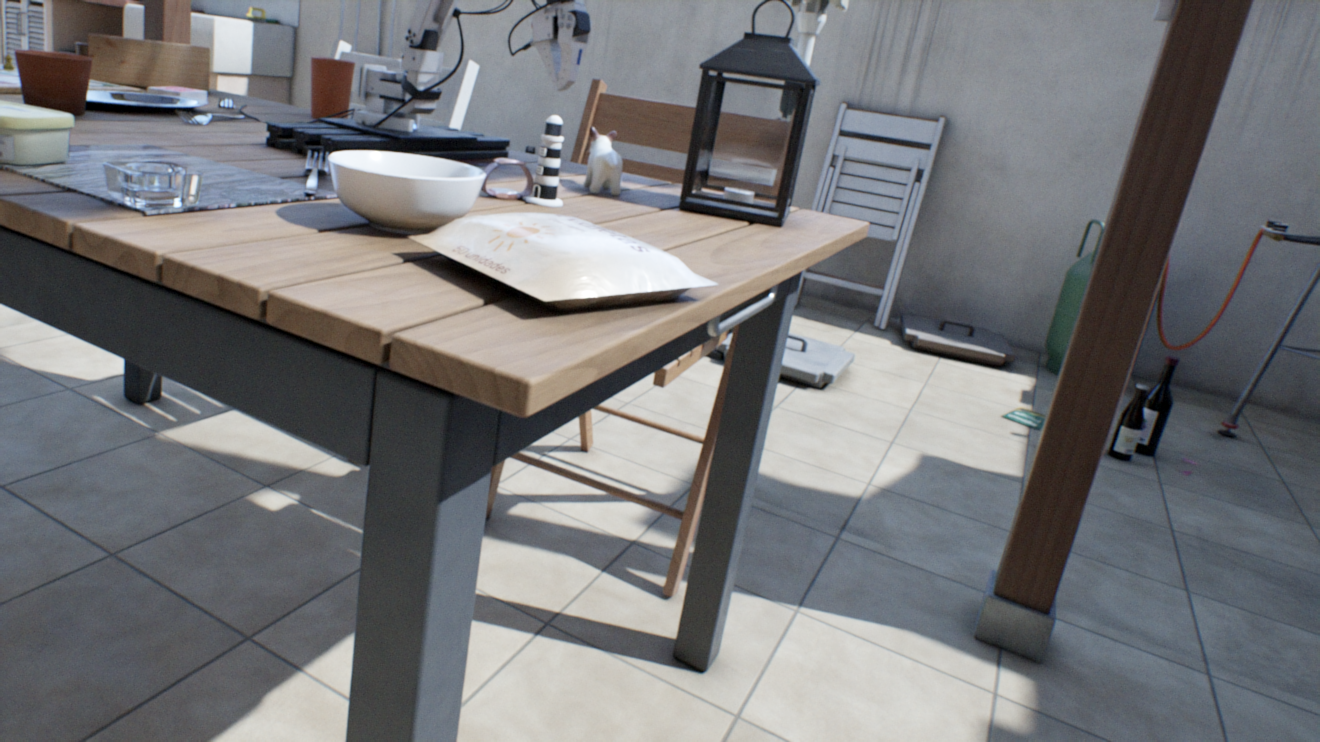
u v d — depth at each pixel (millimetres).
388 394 543
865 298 3898
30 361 2155
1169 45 1290
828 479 2124
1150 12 3220
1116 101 3316
